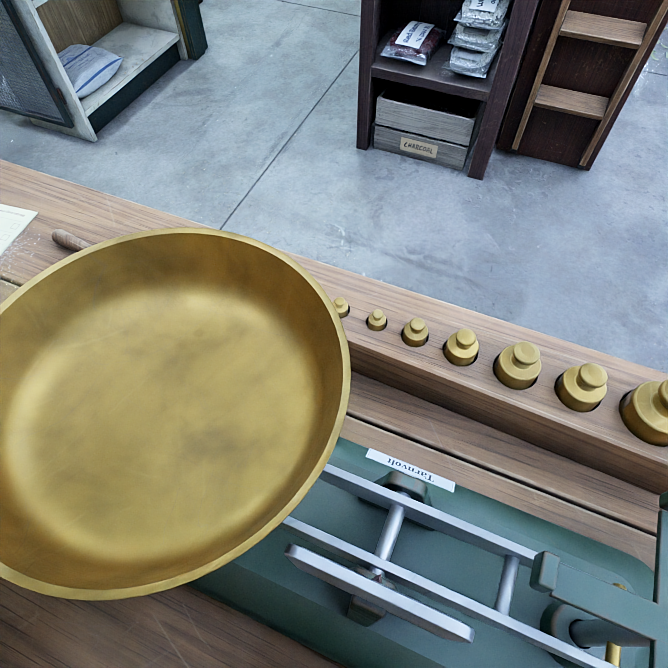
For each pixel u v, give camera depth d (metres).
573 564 0.288
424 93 1.830
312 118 2.021
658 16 1.310
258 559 0.291
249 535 0.168
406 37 1.589
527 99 1.707
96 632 0.299
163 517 0.199
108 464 0.212
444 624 0.149
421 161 1.862
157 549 0.188
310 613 0.279
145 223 0.493
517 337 0.415
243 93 2.126
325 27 2.445
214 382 0.234
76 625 0.301
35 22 1.568
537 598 0.279
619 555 0.299
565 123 1.719
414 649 0.266
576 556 0.291
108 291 0.245
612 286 1.520
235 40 2.380
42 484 0.203
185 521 0.197
